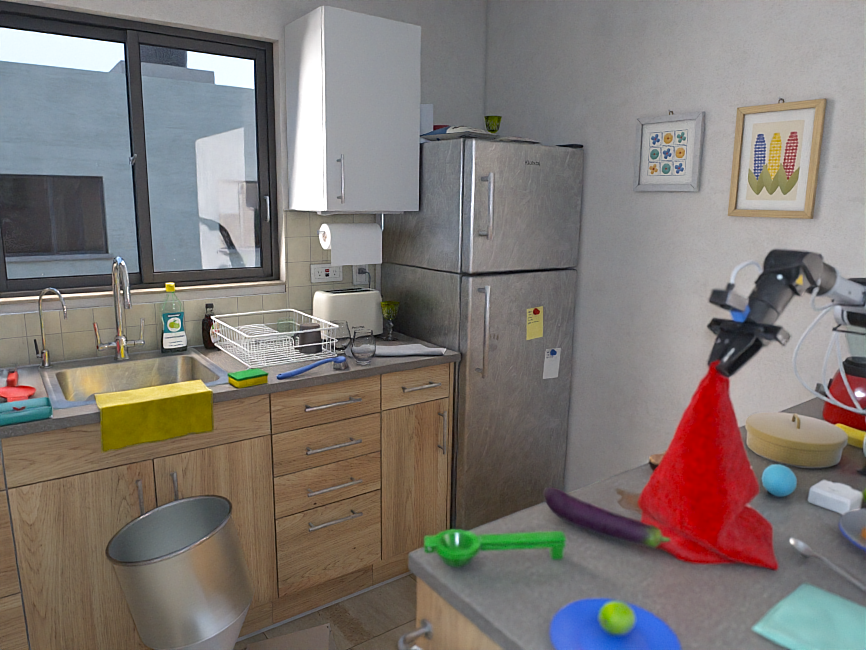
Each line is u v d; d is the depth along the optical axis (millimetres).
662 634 782
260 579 2003
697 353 2172
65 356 2068
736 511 971
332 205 2195
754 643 781
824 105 1747
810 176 1795
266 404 1914
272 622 2131
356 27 2134
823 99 1742
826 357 1208
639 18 2218
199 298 2307
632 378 2408
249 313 2342
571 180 2441
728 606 855
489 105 2906
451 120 2840
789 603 848
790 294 999
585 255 2535
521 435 2517
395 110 2279
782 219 1892
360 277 2680
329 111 2128
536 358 2493
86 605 1694
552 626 793
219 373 1962
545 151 2333
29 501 1570
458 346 2324
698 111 2076
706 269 2113
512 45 2745
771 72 1871
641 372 2372
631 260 2357
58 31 1987
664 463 1036
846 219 1748
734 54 1956
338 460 2103
